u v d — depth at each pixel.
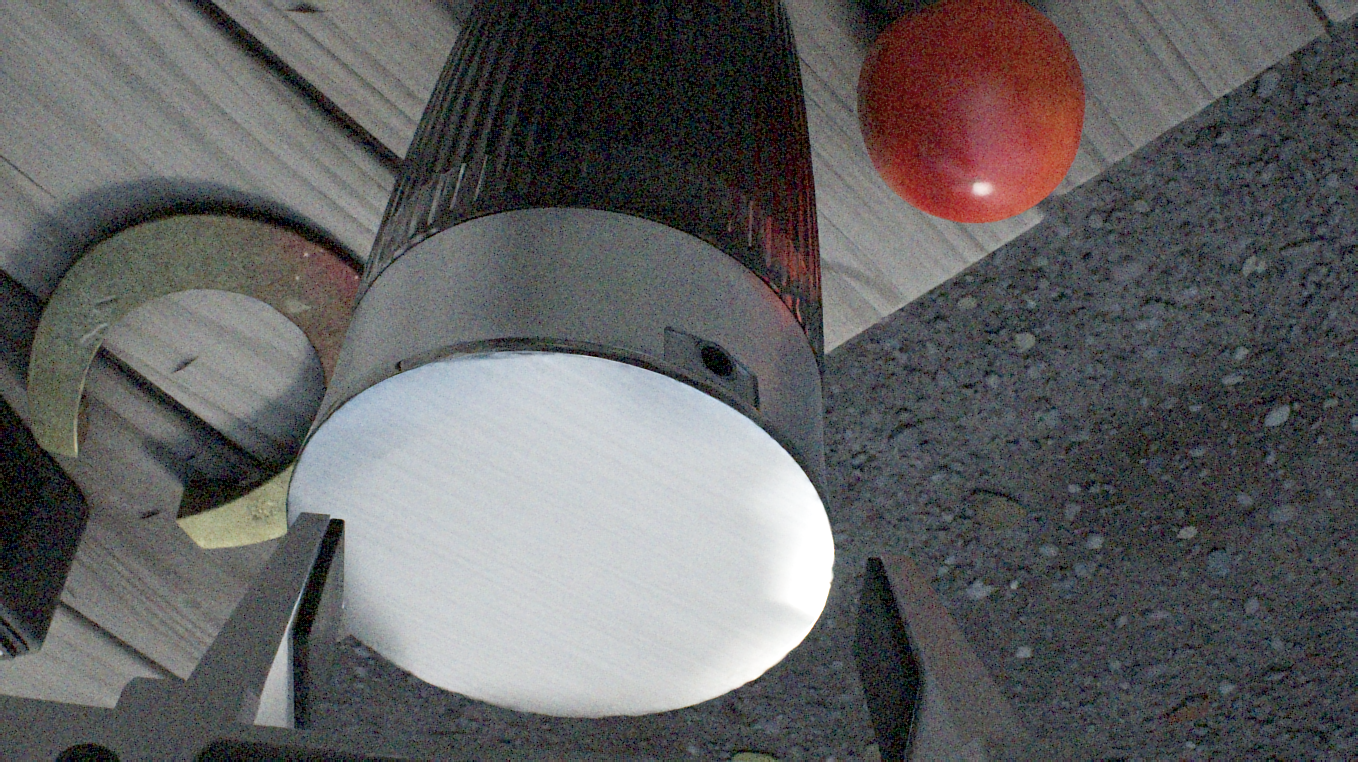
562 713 0.325
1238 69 0.412
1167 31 0.406
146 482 0.550
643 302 0.273
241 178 0.458
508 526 0.287
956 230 0.456
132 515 0.563
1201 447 1.594
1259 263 1.433
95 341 0.488
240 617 0.187
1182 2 0.400
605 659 0.312
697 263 0.287
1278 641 1.802
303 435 0.529
